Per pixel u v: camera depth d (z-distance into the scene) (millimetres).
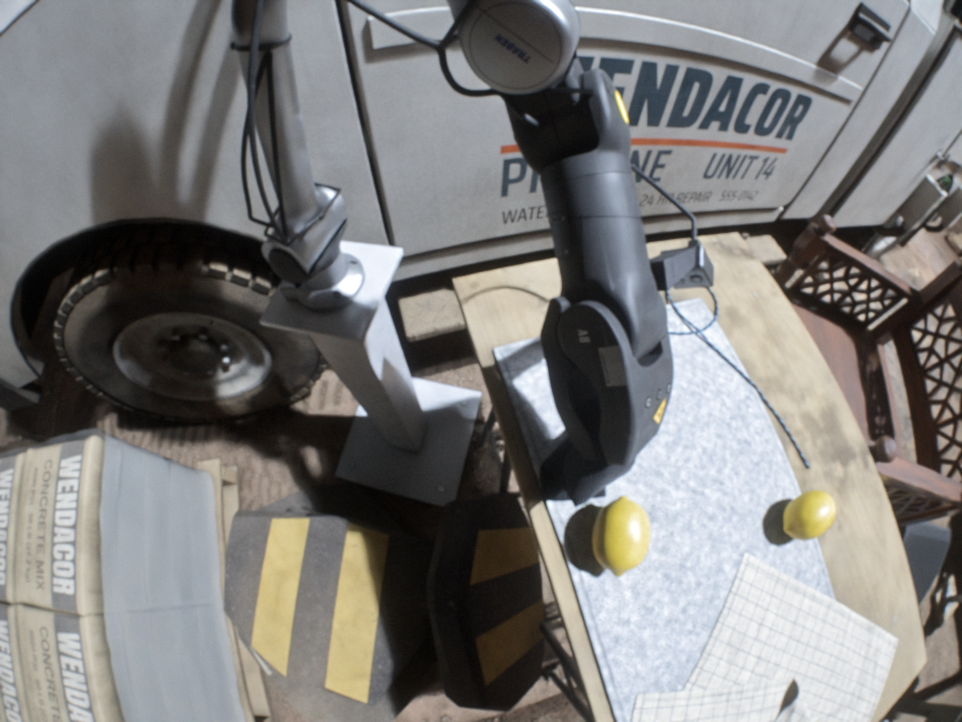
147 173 410
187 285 633
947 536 629
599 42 436
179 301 659
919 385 665
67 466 536
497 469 1155
